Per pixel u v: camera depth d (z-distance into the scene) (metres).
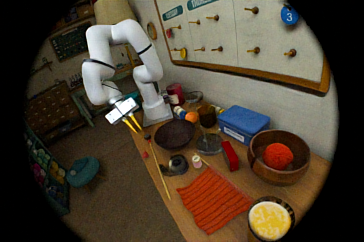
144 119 0.792
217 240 0.283
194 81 0.858
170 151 0.555
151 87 0.699
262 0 0.310
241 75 0.533
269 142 0.425
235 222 0.305
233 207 0.330
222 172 0.426
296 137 0.356
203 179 0.413
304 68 0.314
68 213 1.198
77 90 2.216
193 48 0.676
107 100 0.520
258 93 0.505
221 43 0.514
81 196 1.361
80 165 1.312
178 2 0.588
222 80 0.641
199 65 0.696
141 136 0.686
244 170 0.412
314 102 0.343
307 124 0.389
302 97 0.369
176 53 0.841
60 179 1.393
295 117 0.417
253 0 0.331
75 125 2.669
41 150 1.311
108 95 0.515
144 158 0.542
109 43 0.544
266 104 0.496
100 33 0.453
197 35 0.604
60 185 1.343
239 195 0.350
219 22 0.470
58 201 1.147
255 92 0.515
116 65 2.620
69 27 2.185
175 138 0.609
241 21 0.399
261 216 0.217
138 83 0.674
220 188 0.378
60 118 2.370
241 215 0.314
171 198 0.397
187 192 0.393
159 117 0.761
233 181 0.393
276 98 0.449
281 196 0.320
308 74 0.312
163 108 0.763
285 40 0.321
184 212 0.355
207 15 0.497
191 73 0.843
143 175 1.434
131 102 0.538
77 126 2.614
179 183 0.432
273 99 0.461
